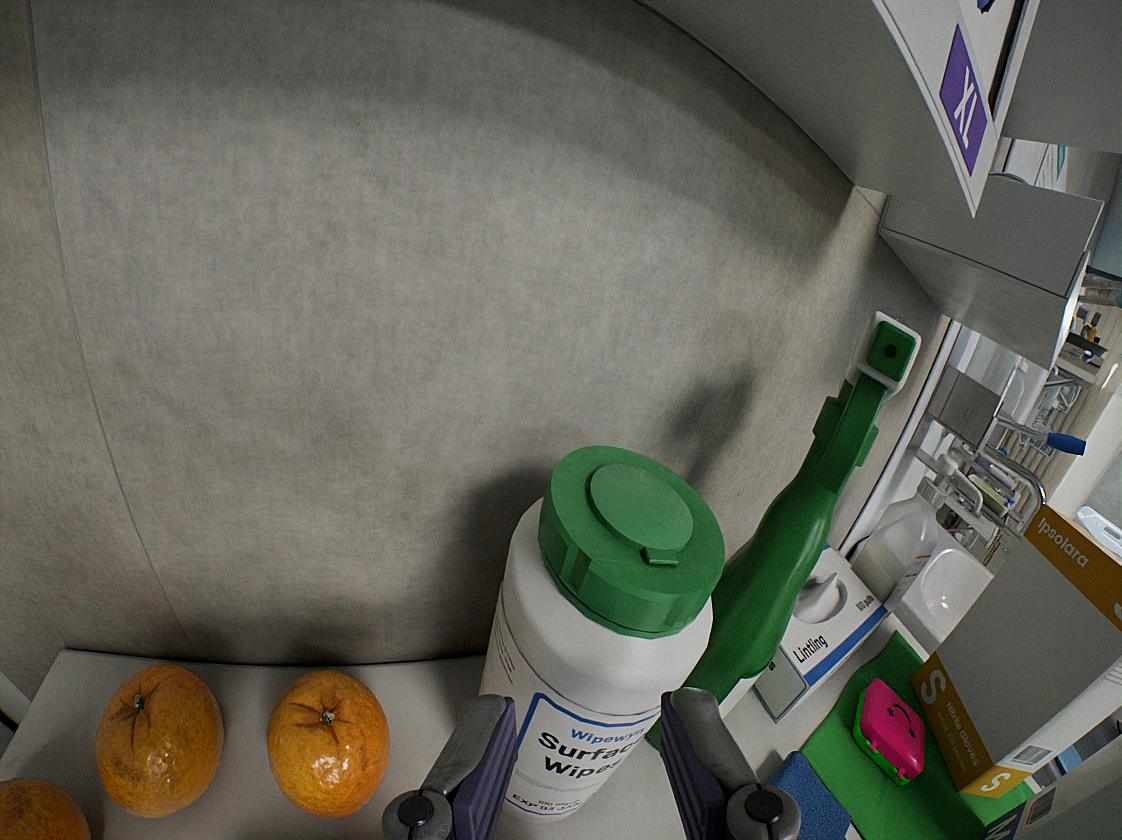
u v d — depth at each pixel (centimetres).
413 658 24.6
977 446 34.1
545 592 12.1
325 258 12.6
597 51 12.3
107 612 14.4
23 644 12.5
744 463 27.5
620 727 11.9
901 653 32.6
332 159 11.2
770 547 18.2
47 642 13.3
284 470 15.5
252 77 8.9
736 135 15.6
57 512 11.2
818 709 26.5
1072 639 14.2
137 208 8.9
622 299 17.7
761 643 17.4
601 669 10.8
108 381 10.6
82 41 5.8
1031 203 11.8
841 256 21.7
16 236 6.9
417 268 14.0
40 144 6.3
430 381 16.3
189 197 9.6
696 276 18.5
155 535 14.0
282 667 20.4
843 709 26.3
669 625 10.9
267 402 13.9
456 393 17.0
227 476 14.5
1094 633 12.8
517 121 12.7
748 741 23.8
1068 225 10.2
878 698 24.5
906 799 19.1
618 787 20.3
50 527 11.2
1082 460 109.4
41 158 6.5
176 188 9.3
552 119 13.1
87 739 11.4
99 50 6.2
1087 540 14.9
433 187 12.9
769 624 17.4
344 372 14.7
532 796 15.4
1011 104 19.3
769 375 24.1
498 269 15.1
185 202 9.6
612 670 10.7
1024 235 12.4
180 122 8.4
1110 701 11.8
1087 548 14.8
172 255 10.1
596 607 11.0
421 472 18.1
